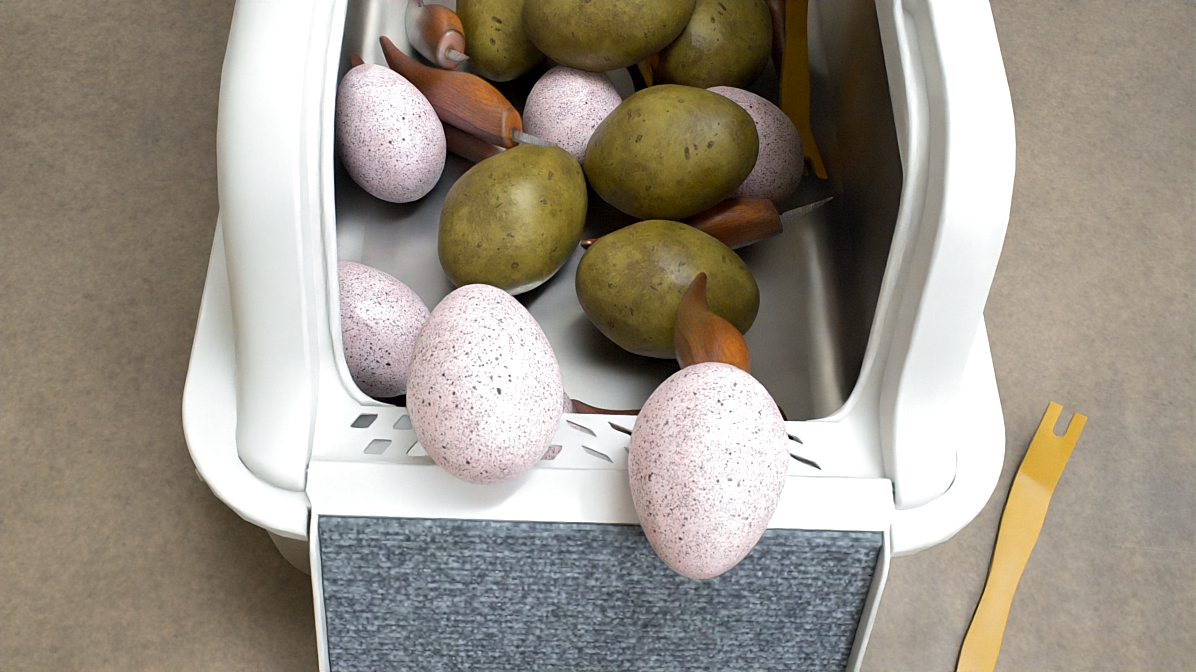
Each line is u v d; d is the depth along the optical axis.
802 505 0.465
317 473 0.454
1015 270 0.694
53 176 0.670
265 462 0.453
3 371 0.607
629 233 0.601
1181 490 0.630
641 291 0.588
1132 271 0.701
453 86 0.651
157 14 0.737
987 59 0.446
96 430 0.595
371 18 0.747
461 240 0.610
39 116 0.690
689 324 0.538
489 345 0.426
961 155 0.430
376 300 0.574
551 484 0.460
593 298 0.601
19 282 0.633
